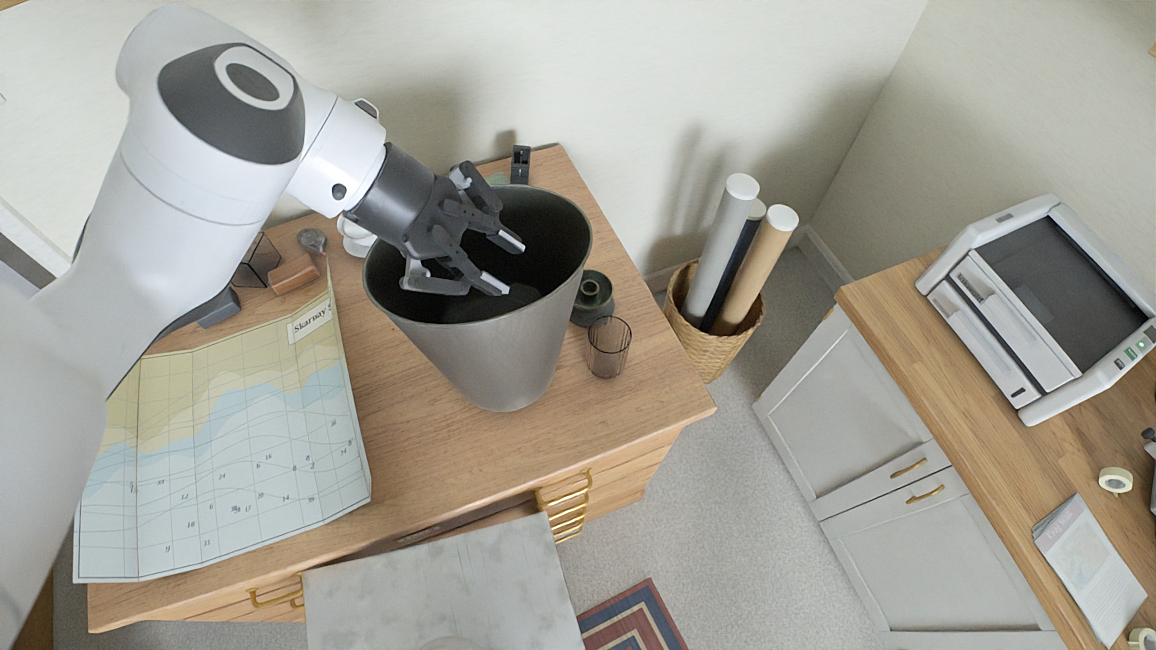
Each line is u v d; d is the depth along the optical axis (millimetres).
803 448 1332
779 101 1274
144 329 238
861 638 1257
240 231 269
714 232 1156
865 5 1081
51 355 103
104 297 225
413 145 974
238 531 648
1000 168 1122
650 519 1441
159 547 608
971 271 820
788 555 1386
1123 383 857
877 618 1178
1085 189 937
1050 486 744
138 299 244
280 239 941
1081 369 681
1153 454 699
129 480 635
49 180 683
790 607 1308
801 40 1114
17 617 86
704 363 1511
